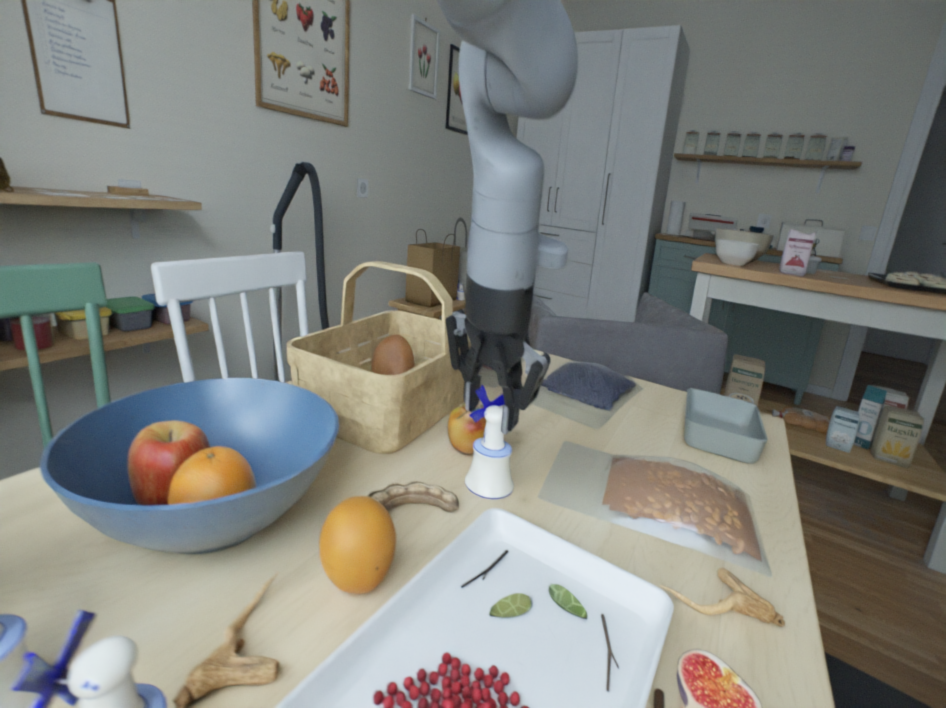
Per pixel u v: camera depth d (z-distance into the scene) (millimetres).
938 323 1789
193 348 1965
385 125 2705
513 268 472
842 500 2310
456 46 3116
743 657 412
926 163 4757
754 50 3592
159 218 1761
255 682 342
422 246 2960
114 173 1616
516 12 334
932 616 1676
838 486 2432
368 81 2531
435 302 2862
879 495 2395
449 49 3085
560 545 486
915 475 1984
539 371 511
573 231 3922
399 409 639
